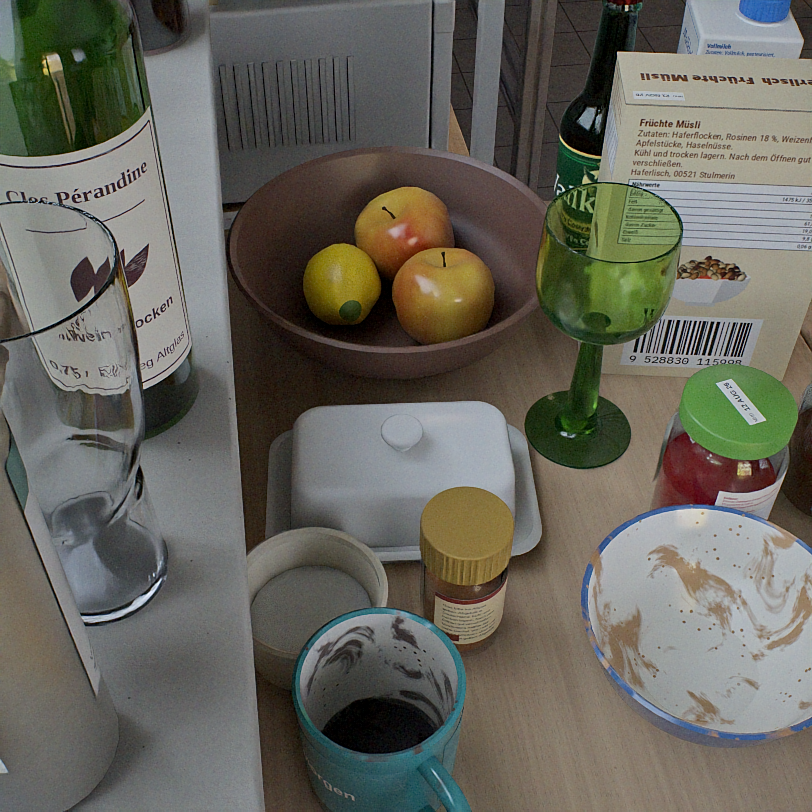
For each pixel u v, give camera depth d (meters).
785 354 0.780
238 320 0.844
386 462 0.667
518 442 0.736
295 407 0.778
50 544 0.322
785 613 0.625
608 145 0.707
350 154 0.863
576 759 0.593
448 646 0.532
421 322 0.770
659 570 0.645
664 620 0.646
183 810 0.387
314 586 0.645
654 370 0.798
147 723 0.411
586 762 0.592
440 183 0.870
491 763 0.591
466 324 0.768
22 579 0.302
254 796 0.391
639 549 0.635
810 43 2.707
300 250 0.852
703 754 0.595
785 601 0.626
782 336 0.768
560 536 0.699
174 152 0.683
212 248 0.615
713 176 0.676
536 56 1.954
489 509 0.587
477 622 0.609
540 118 2.036
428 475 0.659
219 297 0.585
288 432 0.740
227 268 0.888
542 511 0.714
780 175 0.673
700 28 0.731
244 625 0.442
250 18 1.170
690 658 0.629
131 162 0.414
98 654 0.432
